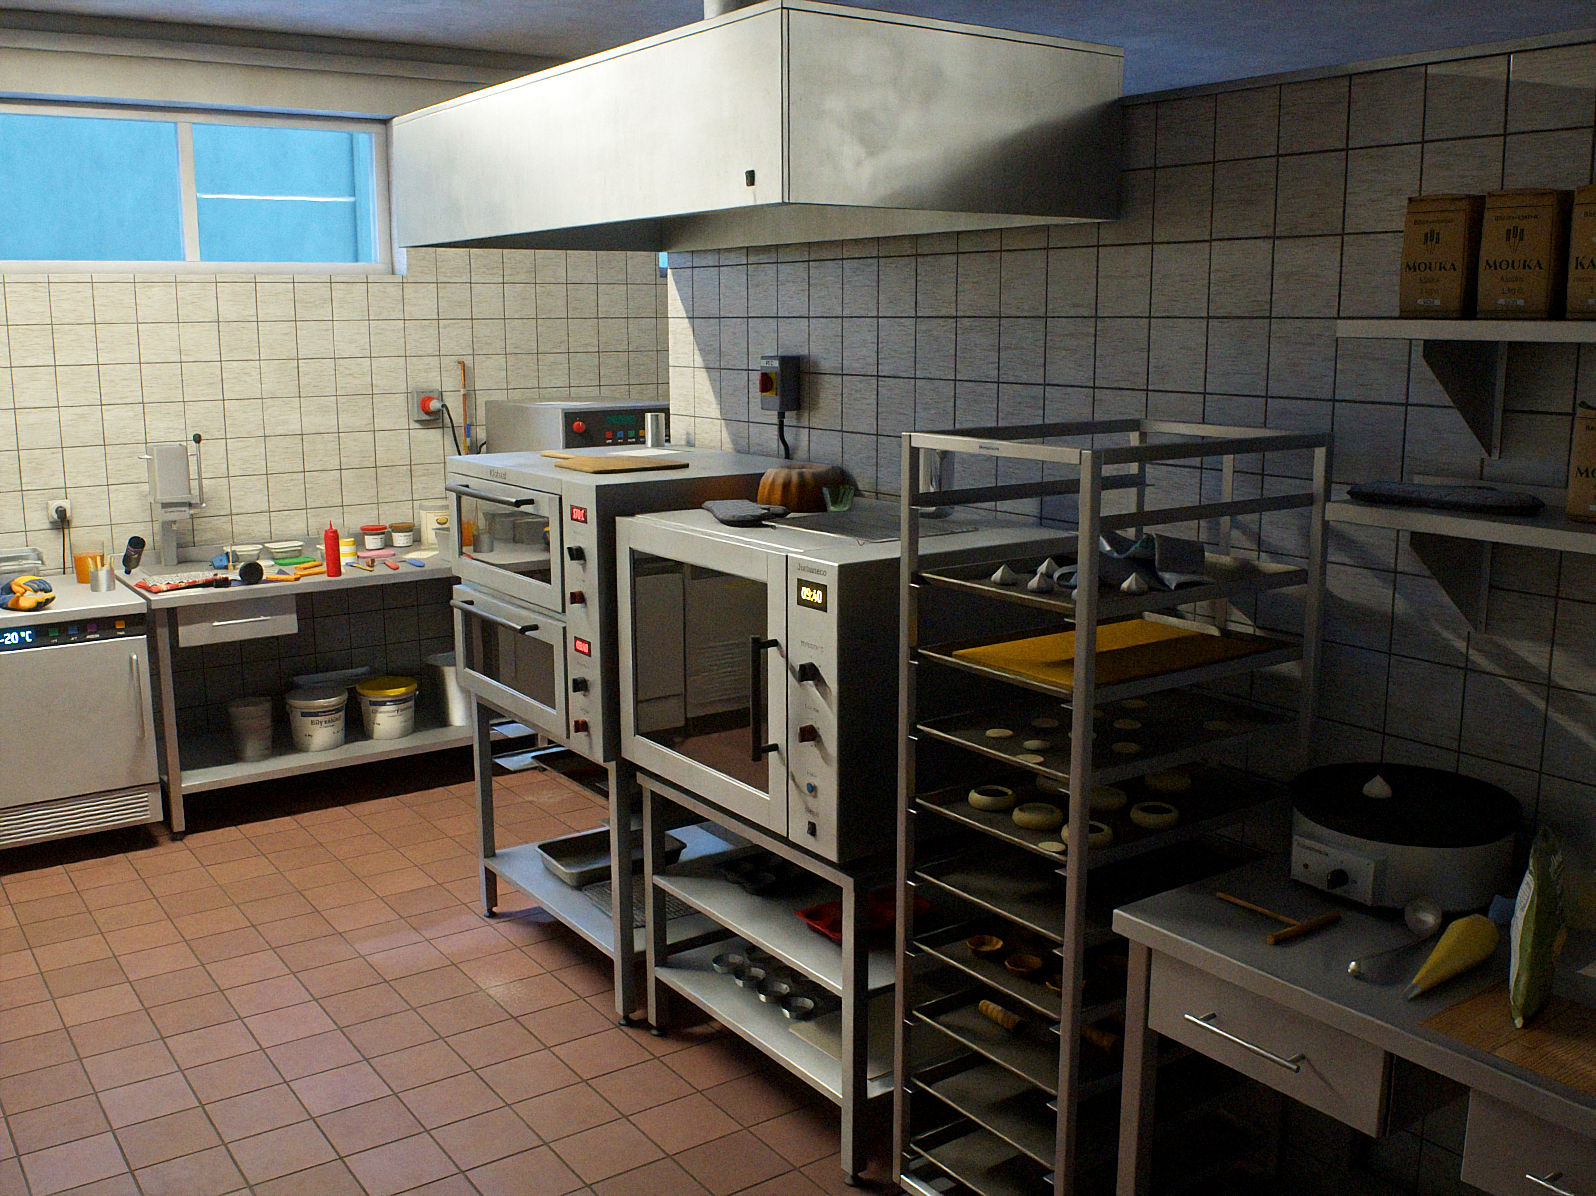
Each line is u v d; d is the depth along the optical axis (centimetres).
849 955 300.1
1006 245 335.6
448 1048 369.2
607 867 425.8
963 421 354.1
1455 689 256.1
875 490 384.8
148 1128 330.6
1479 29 555.9
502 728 438.8
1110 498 318.1
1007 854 287.4
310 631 603.3
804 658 293.1
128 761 497.3
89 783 490.9
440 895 468.1
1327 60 629.9
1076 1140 263.8
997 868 281.1
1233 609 294.2
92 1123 332.3
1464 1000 199.5
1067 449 229.7
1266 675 289.3
